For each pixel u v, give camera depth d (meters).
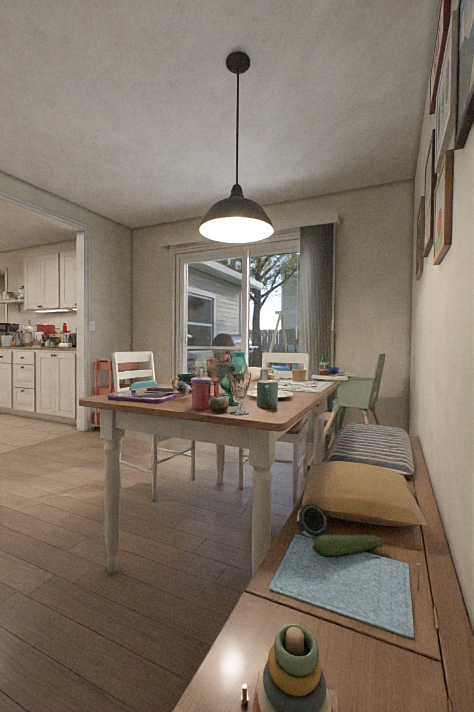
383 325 2.991
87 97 1.943
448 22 1.083
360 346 3.077
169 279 3.984
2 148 2.470
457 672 0.558
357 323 3.085
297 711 0.421
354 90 1.868
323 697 0.438
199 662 1.032
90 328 3.665
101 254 3.790
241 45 1.592
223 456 2.317
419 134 2.255
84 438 3.380
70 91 1.898
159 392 1.476
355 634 0.628
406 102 1.957
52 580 1.378
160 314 4.050
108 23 1.489
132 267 4.225
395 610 0.681
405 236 2.903
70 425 3.890
